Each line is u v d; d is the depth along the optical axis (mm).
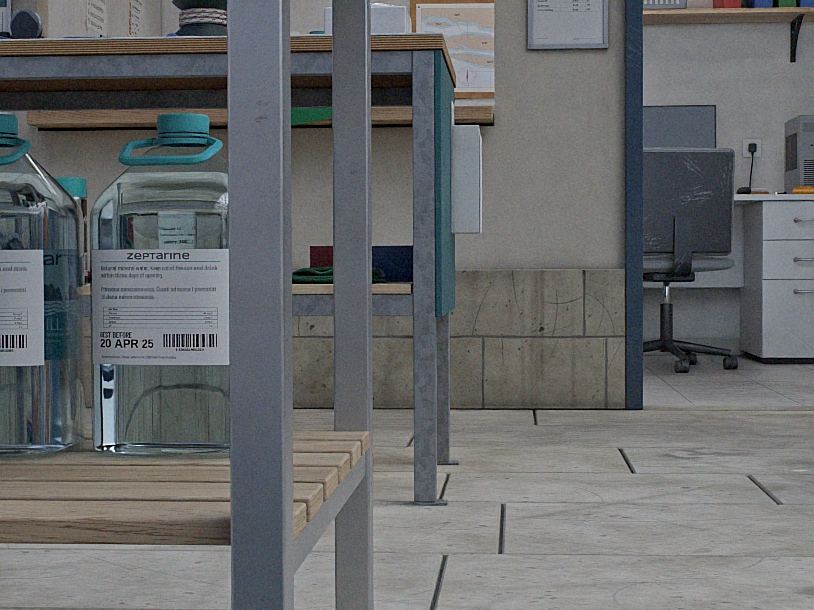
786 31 7172
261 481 1078
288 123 1094
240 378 1077
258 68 1069
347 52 1685
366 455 1696
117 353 1462
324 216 4623
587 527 2524
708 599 1975
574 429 4022
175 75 2770
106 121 4539
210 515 1125
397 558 2259
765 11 6880
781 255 6519
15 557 2280
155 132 4653
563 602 1961
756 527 2517
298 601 1973
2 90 3335
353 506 1699
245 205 1073
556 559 2247
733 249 7047
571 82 4557
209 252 1446
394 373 4598
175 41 2760
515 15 4563
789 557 2255
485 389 4579
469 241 4592
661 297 7249
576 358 4557
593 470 3216
